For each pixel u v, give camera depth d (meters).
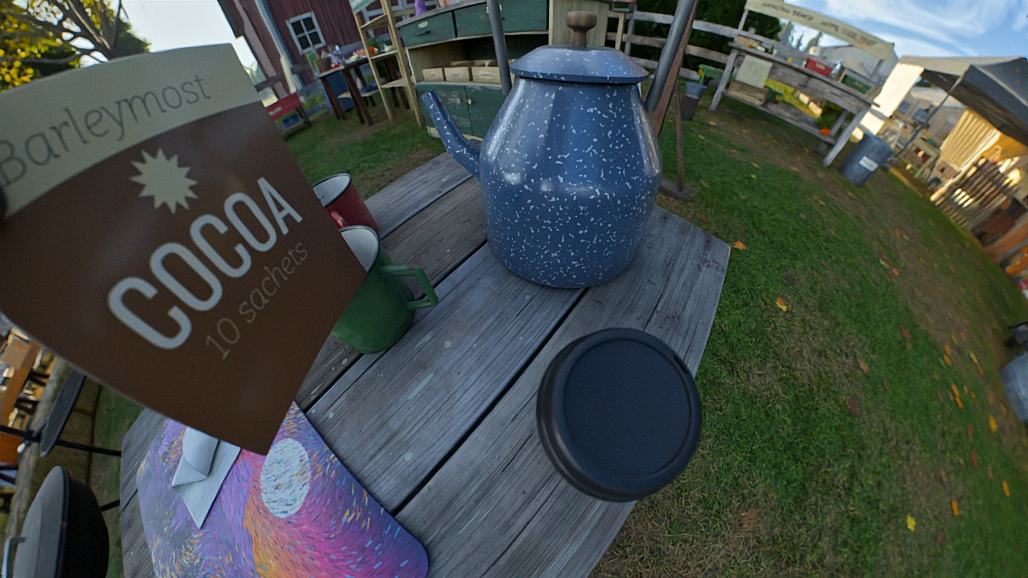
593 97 0.122
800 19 1.126
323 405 0.182
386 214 0.326
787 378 0.594
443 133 0.216
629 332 0.086
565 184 0.146
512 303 0.226
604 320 0.209
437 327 0.218
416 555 0.120
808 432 0.502
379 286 0.168
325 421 0.174
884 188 1.442
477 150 0.230
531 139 0.144
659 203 1.160
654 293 0.220
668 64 0.113
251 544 0.112
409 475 0.152
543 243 0.186
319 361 0.206
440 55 1.505
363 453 0.161
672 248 0.250
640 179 0.146
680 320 0.201
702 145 1.624
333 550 0.119
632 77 0.112
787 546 0.359
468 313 0.224
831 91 1.161
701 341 0.188
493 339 0.208
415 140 1.906
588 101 0.124
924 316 0.582
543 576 0.113
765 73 1.502
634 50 4.146
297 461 0.153
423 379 0.192
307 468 0.150
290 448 0.158
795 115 1.727
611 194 0.146
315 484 0.144
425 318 0.224
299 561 0.111
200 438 0.139
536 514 0.135
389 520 0.133
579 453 0.067
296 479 0.145
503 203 0.181
